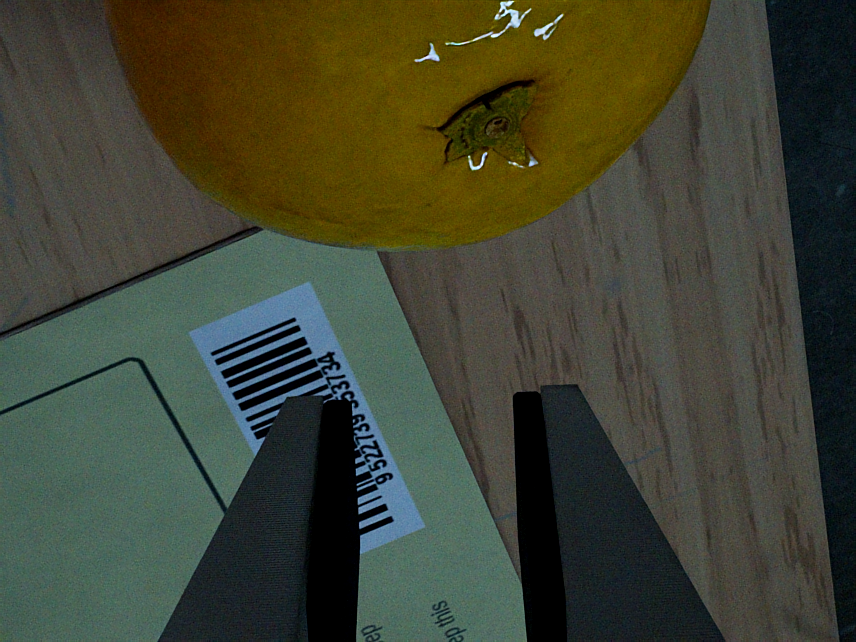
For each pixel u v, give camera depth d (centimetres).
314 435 17.3
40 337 40.0
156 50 30.2
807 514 49.2
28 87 36.7
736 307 44.4
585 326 43.6
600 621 14.1
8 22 35.8
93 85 37.0
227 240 39.8
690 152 41.4
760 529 49.1
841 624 186.4
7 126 37.1
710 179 42.0
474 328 42.9
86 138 37.6
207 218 39.4
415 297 41.9
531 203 31.4
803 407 46.9
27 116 37.0
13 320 39.8
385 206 30.6
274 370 42.0
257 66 29.3
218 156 30.6
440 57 29.0
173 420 42.2
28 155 37.5
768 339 45.2
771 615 51.2
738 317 44.6
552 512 16.2
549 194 31.5
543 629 15.2
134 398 41.5
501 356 43.5
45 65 36.5
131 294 39.9
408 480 44.9
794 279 44.4
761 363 45.6
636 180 41.5
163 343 40.8
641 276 43.1
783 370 45.9
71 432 41.7
